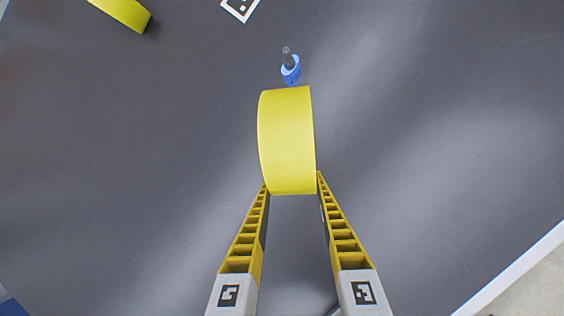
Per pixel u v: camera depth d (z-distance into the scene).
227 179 0.388
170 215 0.417
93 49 0.414
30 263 0.502
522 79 0.293
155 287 0.440
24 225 0.493
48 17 0.426
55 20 0.424
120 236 0.444
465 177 0.318
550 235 0.307
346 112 0.340
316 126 0.350
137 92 0.405
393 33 0.317
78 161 0.446
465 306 0.337
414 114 0.322
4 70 0.461
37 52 0.440
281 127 0.147
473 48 0.300
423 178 0.328
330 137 0.348
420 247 0.338
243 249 0.122
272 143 0.147
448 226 0.328
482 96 0.304
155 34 0.387
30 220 0.488
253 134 0.371
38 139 0.461
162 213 0.420
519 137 0.300
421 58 0.313
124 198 0.433
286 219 0.374
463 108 0.310
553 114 0.290
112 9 0.301
